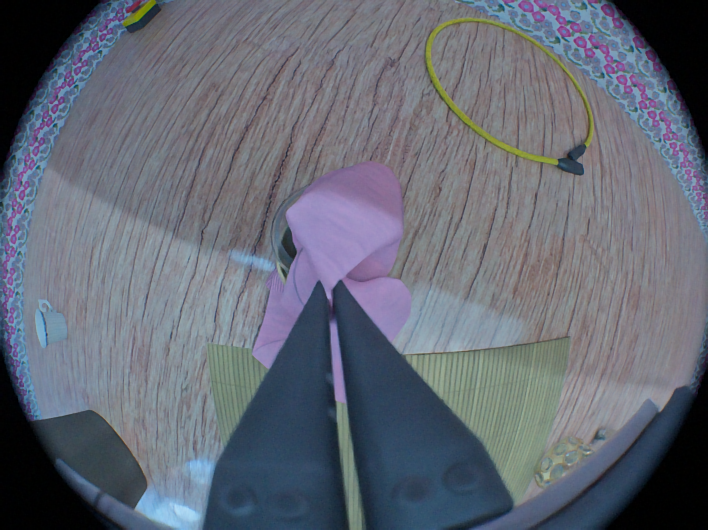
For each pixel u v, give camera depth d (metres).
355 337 0.057
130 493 0.148
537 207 0.223
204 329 0.220
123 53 0.251
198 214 0.226
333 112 0.230
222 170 0.228
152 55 0.244
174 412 0.215
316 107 0.231
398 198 0.135
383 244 0.110
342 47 0.235
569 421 0.209
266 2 0.245
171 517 0.201
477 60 0.234
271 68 0.235
